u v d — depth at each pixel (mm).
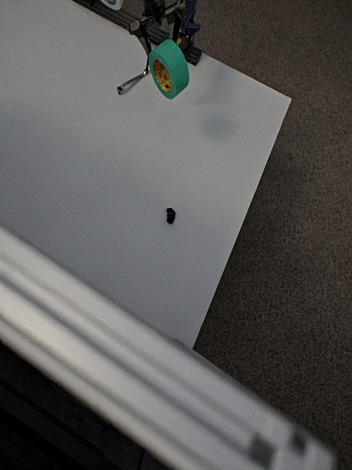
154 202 903
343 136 1864
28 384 500
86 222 877
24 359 580
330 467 110
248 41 2077
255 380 1425
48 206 888
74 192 904
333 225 1680
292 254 1621
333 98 1951
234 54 2037
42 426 438
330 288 1571
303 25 2138
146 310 807
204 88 1039
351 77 2008
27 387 489
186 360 120
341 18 2167
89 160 939
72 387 115
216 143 973
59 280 128
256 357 1457
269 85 1967
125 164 939
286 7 2186
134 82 1037
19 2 1129
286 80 1984
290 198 1723
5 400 447
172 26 671
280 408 1392
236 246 1625
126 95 1019
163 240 868
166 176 930
